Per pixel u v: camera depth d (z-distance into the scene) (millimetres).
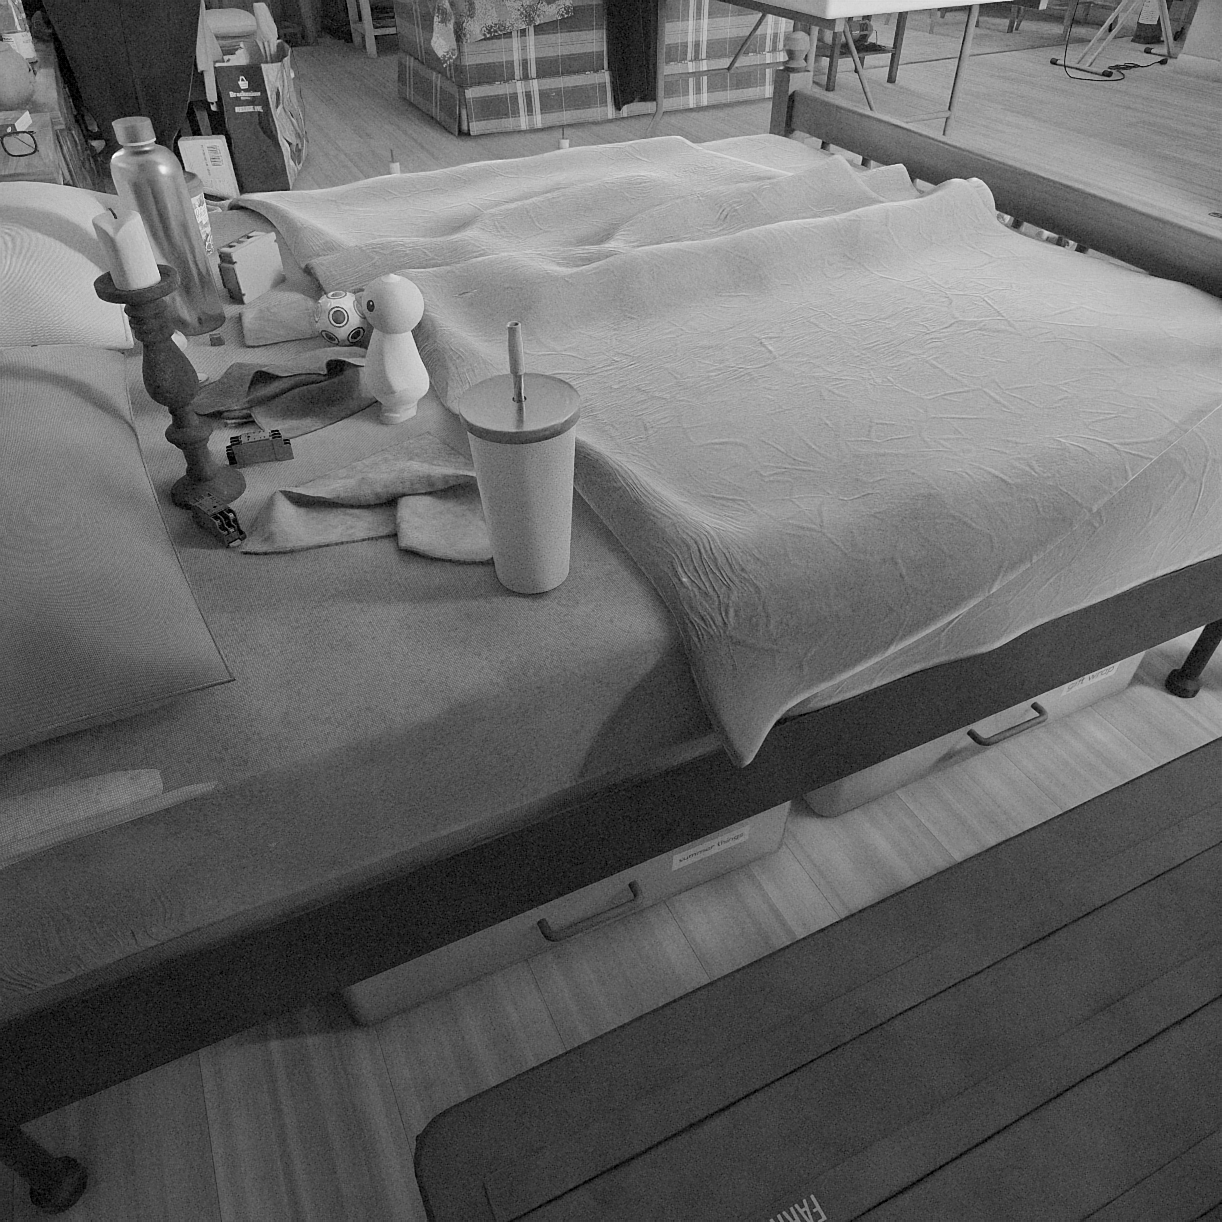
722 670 835
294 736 722
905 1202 758
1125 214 1430
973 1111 807
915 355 1194
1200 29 4648
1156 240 1398
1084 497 951
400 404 1070
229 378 1149
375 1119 989
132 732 717
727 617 826
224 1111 996
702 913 1169
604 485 902
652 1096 819
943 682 1063
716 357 1190
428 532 906
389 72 5012
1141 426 1041
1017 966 912
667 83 4162
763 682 864
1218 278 1331
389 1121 987
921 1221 748
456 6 3632
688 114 4249
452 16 3637
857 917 954
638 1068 841
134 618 692
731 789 1000
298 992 877
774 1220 746
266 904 814
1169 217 1383
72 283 1154
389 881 835
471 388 768
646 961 1121
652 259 1310
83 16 2886
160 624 700
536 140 3939
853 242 1415
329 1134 978
